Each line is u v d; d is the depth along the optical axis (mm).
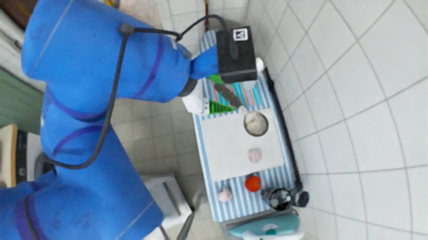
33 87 1015
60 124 164
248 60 195
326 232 510
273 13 651
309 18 447
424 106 173
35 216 100
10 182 580
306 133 620
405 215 205
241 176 669
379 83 272
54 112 159
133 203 163
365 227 323
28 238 84
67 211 121
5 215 83
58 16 95
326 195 518
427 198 160
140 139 1582
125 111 1658
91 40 124
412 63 182
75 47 116
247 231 544
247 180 622
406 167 218
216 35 211
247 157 688
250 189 605
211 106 325
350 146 394
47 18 89
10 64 697
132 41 156
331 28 373
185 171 1511
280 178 667
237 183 661
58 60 112
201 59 231
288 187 656
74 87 145
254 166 677
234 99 397
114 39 141
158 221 173
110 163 173
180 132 1610
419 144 189
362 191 349
